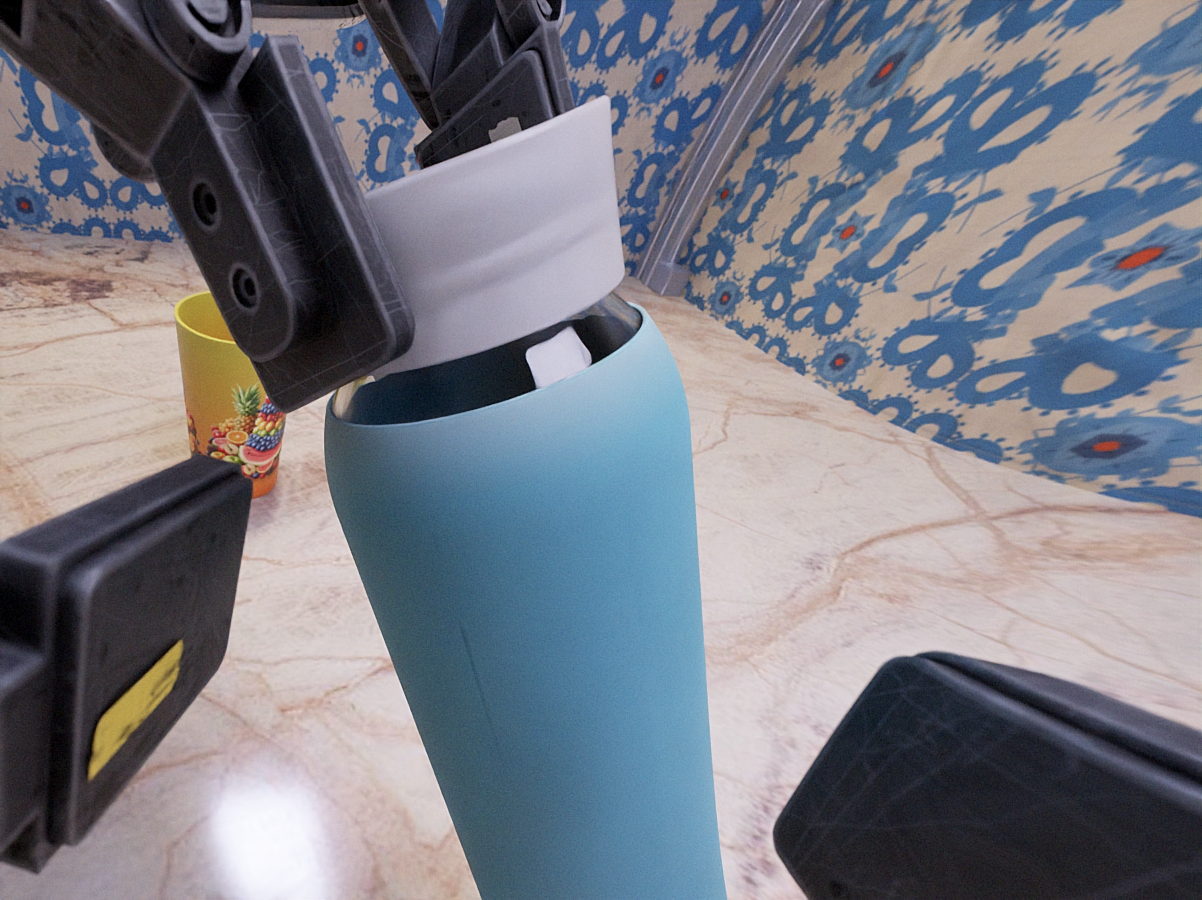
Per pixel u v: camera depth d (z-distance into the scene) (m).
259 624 0.382
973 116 0.701
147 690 0.065
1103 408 0.618
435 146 0.135
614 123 0.861
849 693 0.408
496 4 0.122
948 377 0.679
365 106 0.786
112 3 0.075
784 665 0.418
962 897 0.063
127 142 0.090
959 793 0.064
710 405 0.699
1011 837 0.061
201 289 0.745
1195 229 0.609
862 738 0.073
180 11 0.074
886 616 0.469
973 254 0.678
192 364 0.397
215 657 0.088
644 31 0.809
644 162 0.902
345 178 0.083
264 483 0.467
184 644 0.073
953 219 0.693
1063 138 0.659
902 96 0.746
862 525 0.556
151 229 0.830
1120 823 0.057
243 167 0.083
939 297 0.690
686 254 0.960
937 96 0.724
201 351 0.386
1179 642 0.483
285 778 0.313
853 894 0.071
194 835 0.287
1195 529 0.582
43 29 0.079
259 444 0.436
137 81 0.081
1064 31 0.678
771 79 0.845
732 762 0.356
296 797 0.306
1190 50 0.634
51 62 0.082
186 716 0.330
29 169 0.763
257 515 0.458
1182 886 0.055
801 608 0.463
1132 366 0.613
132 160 0.093
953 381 0.676
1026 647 0.462
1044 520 0.582
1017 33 0.698
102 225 0.816
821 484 0.600
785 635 0.439
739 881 0.307
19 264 0.725
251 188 0.084
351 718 0.343
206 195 0.089
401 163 0.837
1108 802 0.058
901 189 0.728
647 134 0.880
